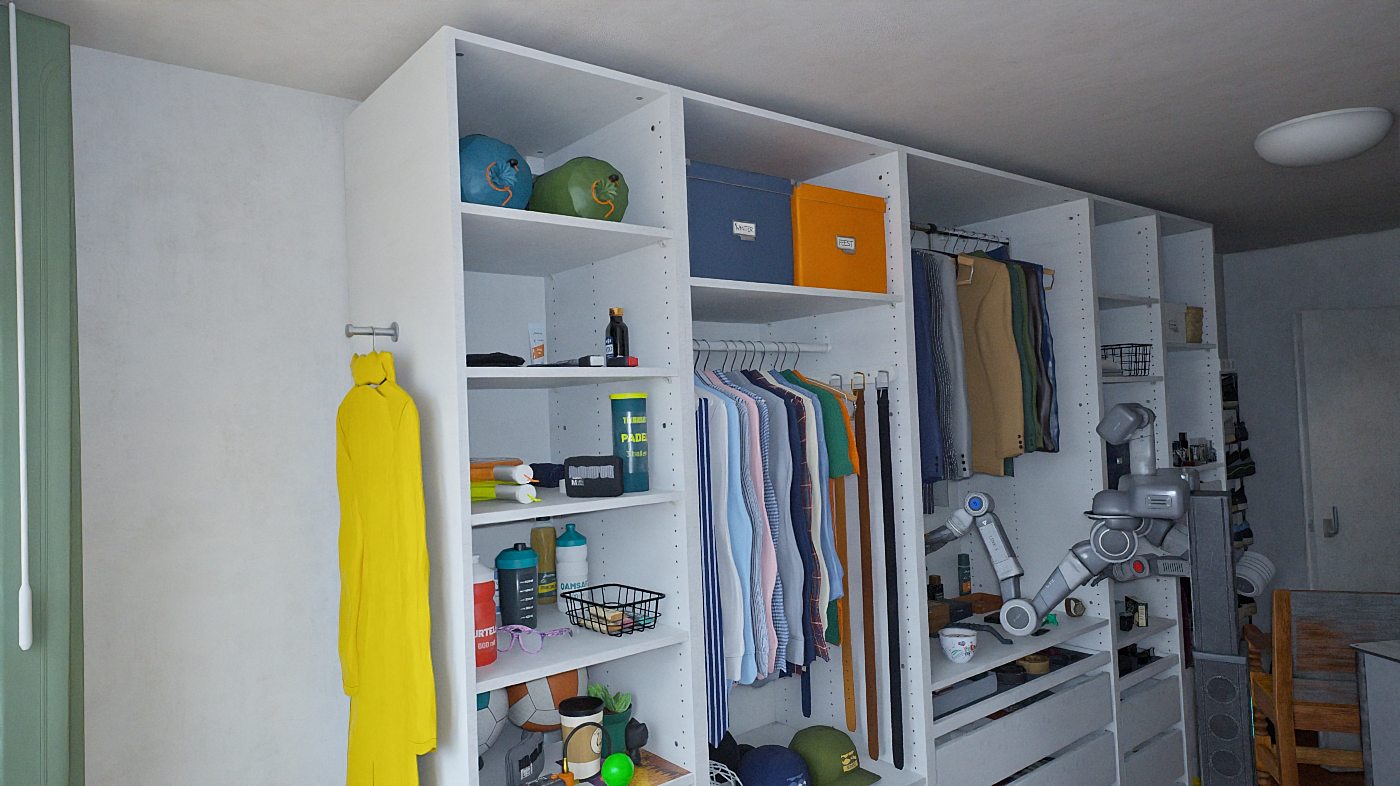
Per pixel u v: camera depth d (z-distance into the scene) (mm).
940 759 2272
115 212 1680
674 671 1813
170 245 1734
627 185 1924
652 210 1851
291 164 1882
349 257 1926
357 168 1873
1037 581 3064
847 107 2144
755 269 1971
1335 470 3821
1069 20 1707
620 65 1832
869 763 2324
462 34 1516
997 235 3167
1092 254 2904
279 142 1869
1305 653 3105
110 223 1674
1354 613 3034
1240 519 4660
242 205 1818
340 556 1793
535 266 2062
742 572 1937
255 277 1827
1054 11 1665
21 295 1377
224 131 1804
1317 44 1887
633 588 1896
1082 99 2160
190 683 1722
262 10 1539
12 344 1375
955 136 2414
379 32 1639
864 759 2351
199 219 1768
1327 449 3824
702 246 1875
